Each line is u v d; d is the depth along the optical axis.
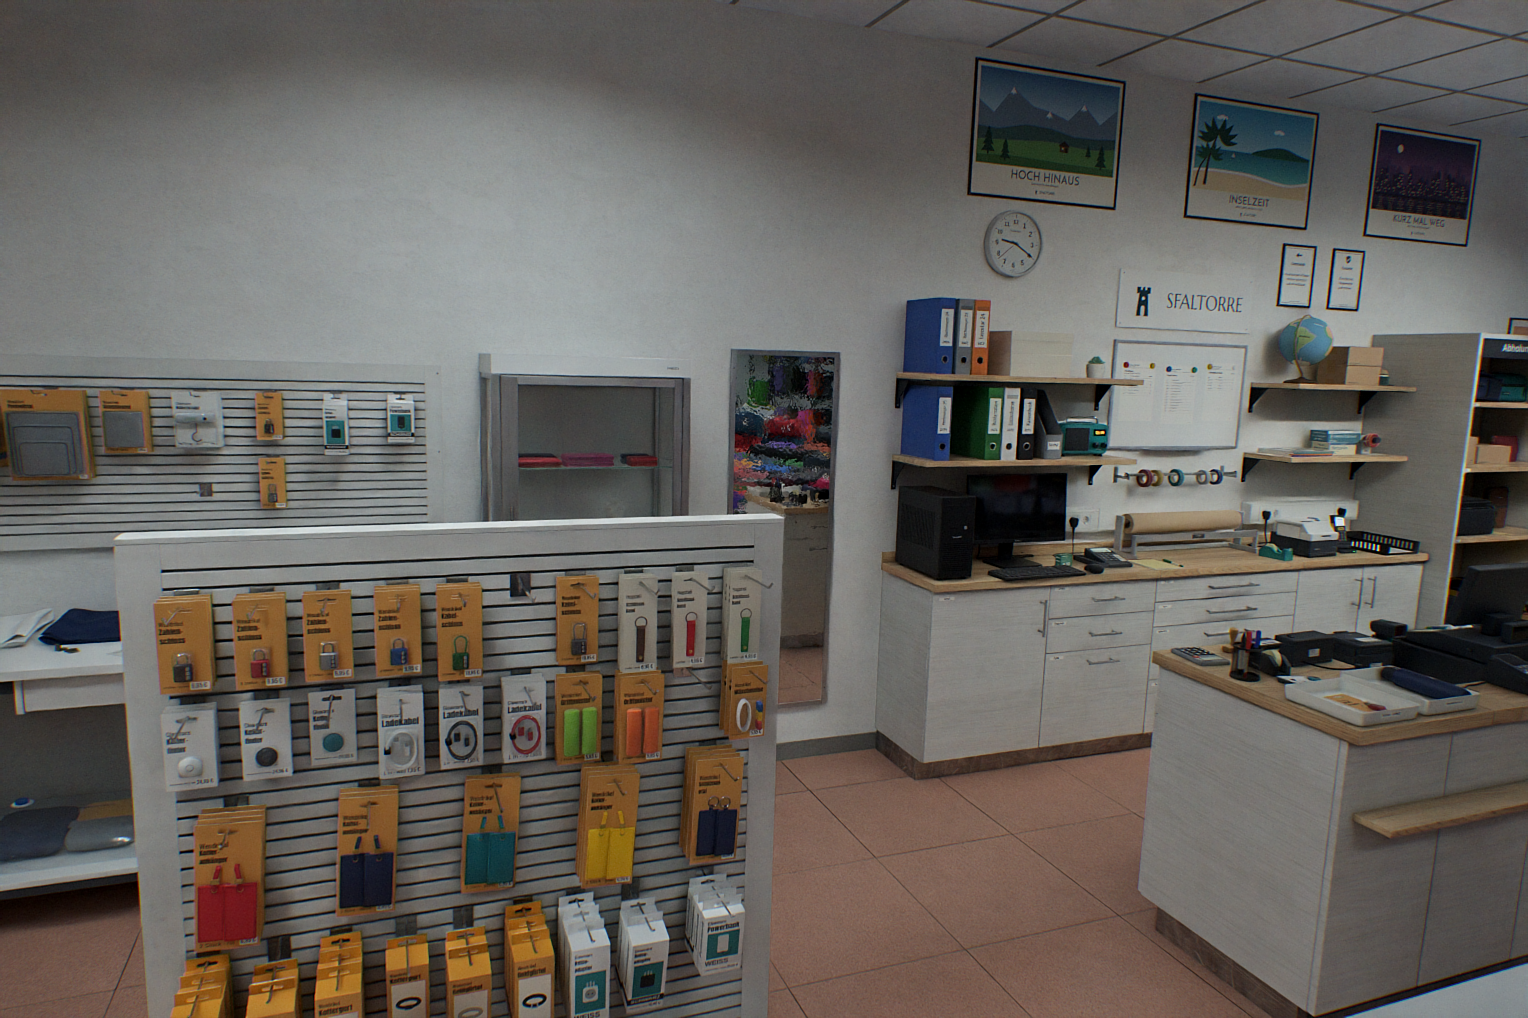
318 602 1.786
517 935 1.925
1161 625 4.592
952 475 4.581
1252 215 4.983
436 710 1.922
